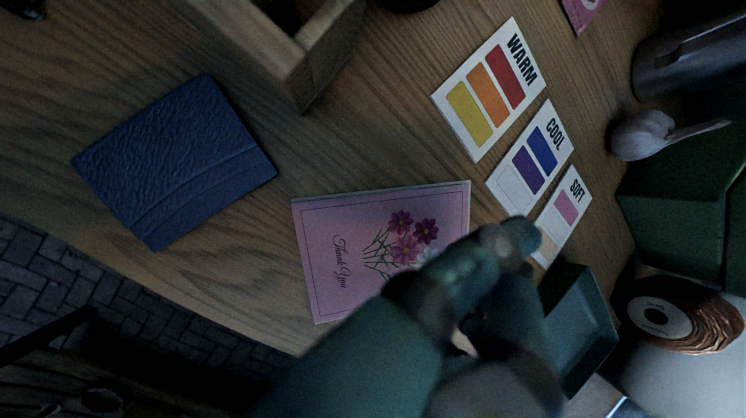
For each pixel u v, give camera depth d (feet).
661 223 0.646
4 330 2.422
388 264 0.492
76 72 0.273
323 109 0.390
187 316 3.108
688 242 0.624
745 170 0.458
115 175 0.301
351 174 0.431
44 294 2.467
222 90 0.328
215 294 0.409
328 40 0.249
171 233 0.350
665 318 0.731
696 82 0.494
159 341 3.056
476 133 0.476
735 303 0.735
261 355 3.596
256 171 0.368
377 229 0.465
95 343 2.784
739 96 0.634
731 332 0.567
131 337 2.922
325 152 0.408
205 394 3.471
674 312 0.658
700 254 0.627
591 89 0.563
